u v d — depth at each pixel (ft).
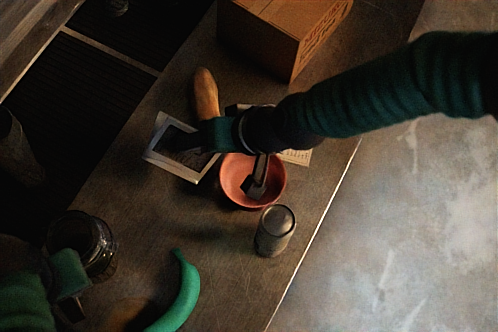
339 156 3.391
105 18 3.698
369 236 6.272
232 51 3.650
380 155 6.689
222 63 3.608
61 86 3.467
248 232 3.167
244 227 3.177
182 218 3.176
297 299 5.941
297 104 1.983
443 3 7.753
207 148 2.450
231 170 3.255
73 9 3.715
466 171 6.677
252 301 3.011
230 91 3.526
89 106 3.409
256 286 3.046
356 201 6.433
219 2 3.309
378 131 6.819
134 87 3.492
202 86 3.330
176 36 3.655
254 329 2.951
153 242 3.109
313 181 3.315
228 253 3.111
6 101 3.402
